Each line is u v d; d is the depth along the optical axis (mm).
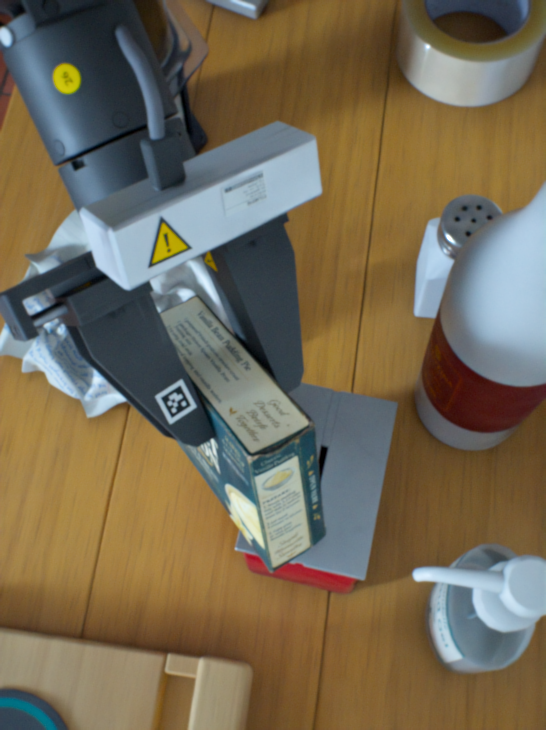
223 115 659
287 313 387
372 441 471
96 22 318
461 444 545
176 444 564
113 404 564
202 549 539
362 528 454
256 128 654
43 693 491
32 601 530
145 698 489
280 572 499
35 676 495
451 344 437
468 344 417
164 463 560
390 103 659
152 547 540
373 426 474
